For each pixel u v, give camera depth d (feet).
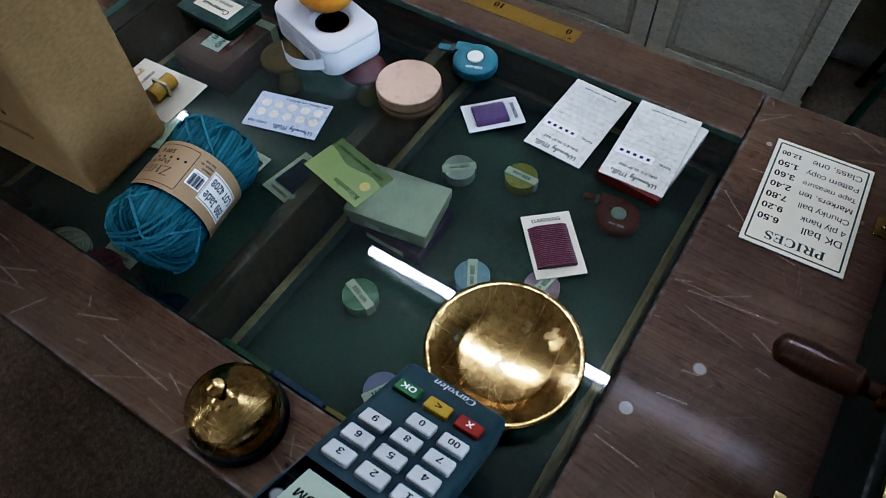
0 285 2.144
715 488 1.756
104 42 2.103
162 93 2.546
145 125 2.394
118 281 2.143
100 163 2.284
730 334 1.996
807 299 2.055
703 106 2.508
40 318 2.076
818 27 5.463
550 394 1.861
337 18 2.630
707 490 1.754
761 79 6.108
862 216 2.219
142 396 1.929
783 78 5.981
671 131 2.383
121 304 2.097
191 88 2.611
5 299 2.116
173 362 1.985
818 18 5.431
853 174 2.308
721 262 2.134
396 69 2.549
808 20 5.474
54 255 2.203
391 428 1.440
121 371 1.973
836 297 2.056
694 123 2.402
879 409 1.448
